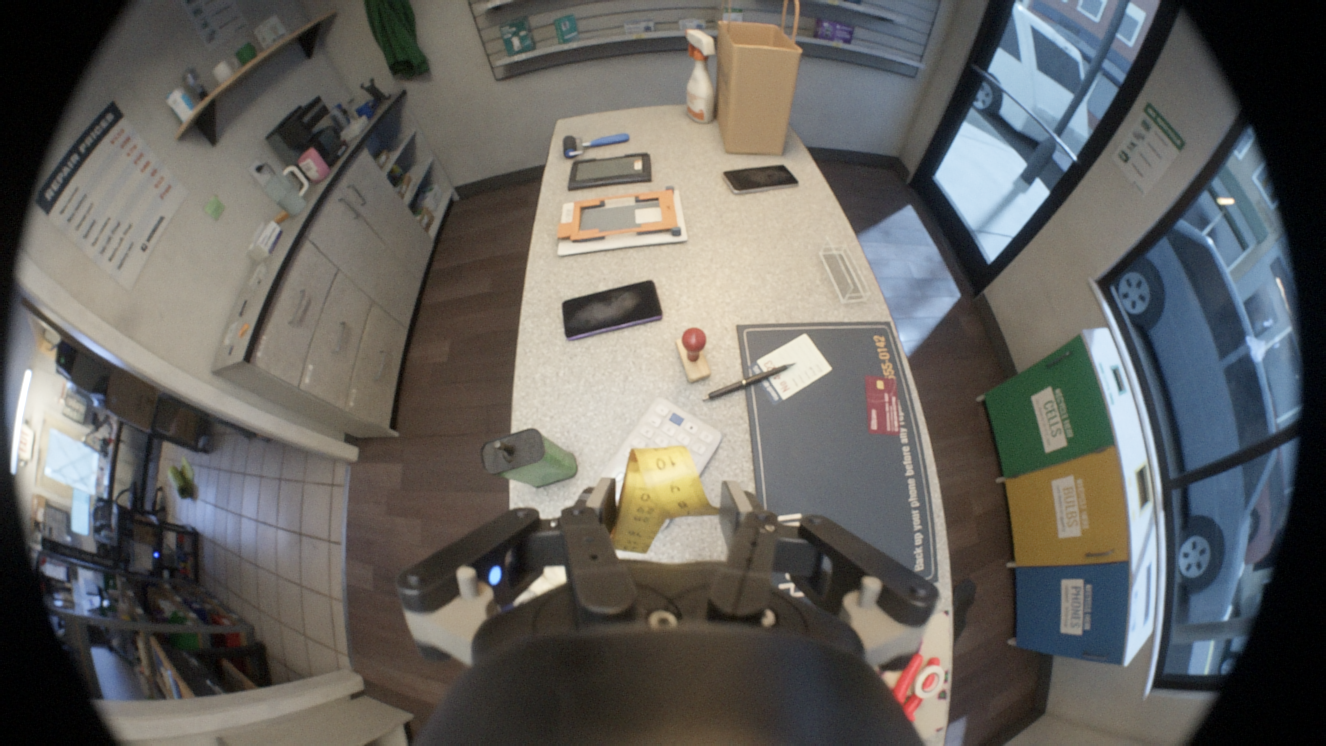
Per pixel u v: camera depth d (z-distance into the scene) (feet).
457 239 6.315
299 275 2.861
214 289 2.108
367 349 4.167
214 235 1.970
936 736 0.802
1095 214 2.003
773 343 1.623
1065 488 2.434
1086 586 1.719
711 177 2.117
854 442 1.419
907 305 5.072
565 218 2.004
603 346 1.687
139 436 4.508
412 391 5.078
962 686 2.706
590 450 1.504
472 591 0.243
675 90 5.220
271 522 4.250
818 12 3.518
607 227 1.934
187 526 3.906
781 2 3.462
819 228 1.902
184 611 1.955
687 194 2.059
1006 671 2.582
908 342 4.820
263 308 2.315
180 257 1.509
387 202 4.429
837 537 0.320
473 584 0.245
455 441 4.715
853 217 5.866
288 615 3.542
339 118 3.358
